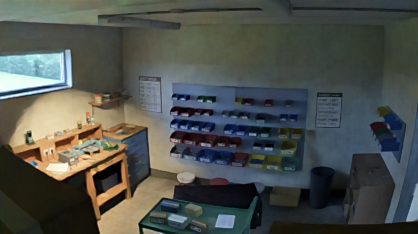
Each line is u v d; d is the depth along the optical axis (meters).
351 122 3.762
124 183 3.805
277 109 4.060
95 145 3.489
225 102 4.285
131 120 4.821
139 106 4.756
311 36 3.910
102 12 2.294
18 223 0.247
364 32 3.684
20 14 2.031
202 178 4.459
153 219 2.146
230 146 4.054
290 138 4.002
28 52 3.010
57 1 1.520
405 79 2.573
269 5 1.270
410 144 2.190
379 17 2.512
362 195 2.508
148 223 2.132
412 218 2.786
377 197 2.456
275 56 4.066
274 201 3.787
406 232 0.223
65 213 0.318
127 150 4.100
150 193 4.085
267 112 4.104
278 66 4.058
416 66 2.241
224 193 3.399
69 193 0.369
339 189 3.809
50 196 0.345
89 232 0.355
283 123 4.039
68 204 0.336
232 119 4.261
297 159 3.972
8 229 0.226
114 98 4.345
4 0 1.270
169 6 2.030
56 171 2.664
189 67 4.455
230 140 4.167
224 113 4.280
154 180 4.566
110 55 4.513
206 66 4.372
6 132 2.484
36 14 2.135
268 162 4.015
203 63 4.385
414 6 1.600
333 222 3.163
